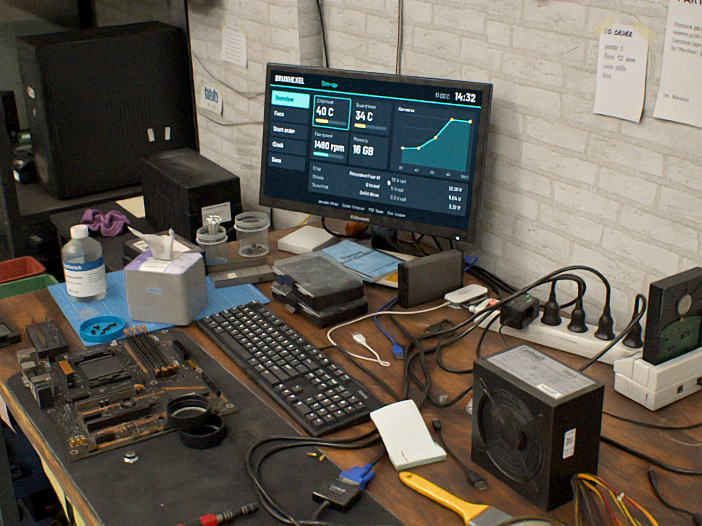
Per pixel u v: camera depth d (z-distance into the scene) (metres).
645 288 1.558
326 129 1.847
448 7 1.802
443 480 1.261
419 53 1.908
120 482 1.269
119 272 1.903
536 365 1.225
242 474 1.279
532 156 1.706
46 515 2.484
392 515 1.193
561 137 1.636
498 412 1.224
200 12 2.549
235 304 1.756
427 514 1.198
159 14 2.929
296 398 1.425
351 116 1.817
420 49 1.902
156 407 1.432
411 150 1.768
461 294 1.744
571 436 1.173
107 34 2.654
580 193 1.630
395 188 1.796
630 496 1.220
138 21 3.081
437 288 1.749
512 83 1.706
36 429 1.391
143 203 2.644
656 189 1.492
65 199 2.695
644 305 1.446
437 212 1.762
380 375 1.515
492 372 1.215
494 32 1.714
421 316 1.701
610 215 1.584
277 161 1.912
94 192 2.745
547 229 1.718
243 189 2.583
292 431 1.370
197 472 1.285
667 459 1.291
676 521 1.174
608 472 1.268
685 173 1.439
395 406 1.361
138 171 2.776
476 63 1.773
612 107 1.522
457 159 1.727
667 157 1.460
